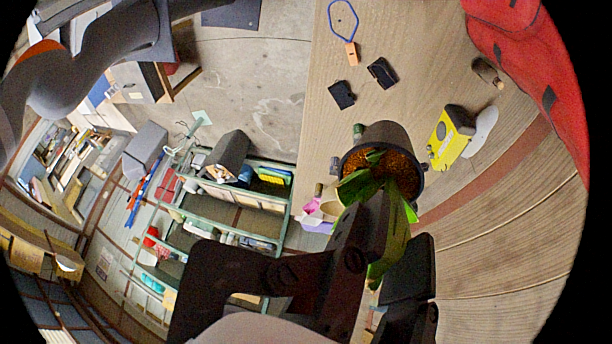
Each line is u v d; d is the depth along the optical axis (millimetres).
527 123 146
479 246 263
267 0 738
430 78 280
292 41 950
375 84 343
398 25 221
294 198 928
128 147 1619
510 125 207
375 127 176
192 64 1185
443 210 469
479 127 238
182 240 1822
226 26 894
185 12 465
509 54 71
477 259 252
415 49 246
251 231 1976
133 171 1621
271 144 1858
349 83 361
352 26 254
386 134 149
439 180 531
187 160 2532
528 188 141
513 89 169
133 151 1653
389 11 206
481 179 315
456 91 272
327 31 276
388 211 67
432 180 552
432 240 68
